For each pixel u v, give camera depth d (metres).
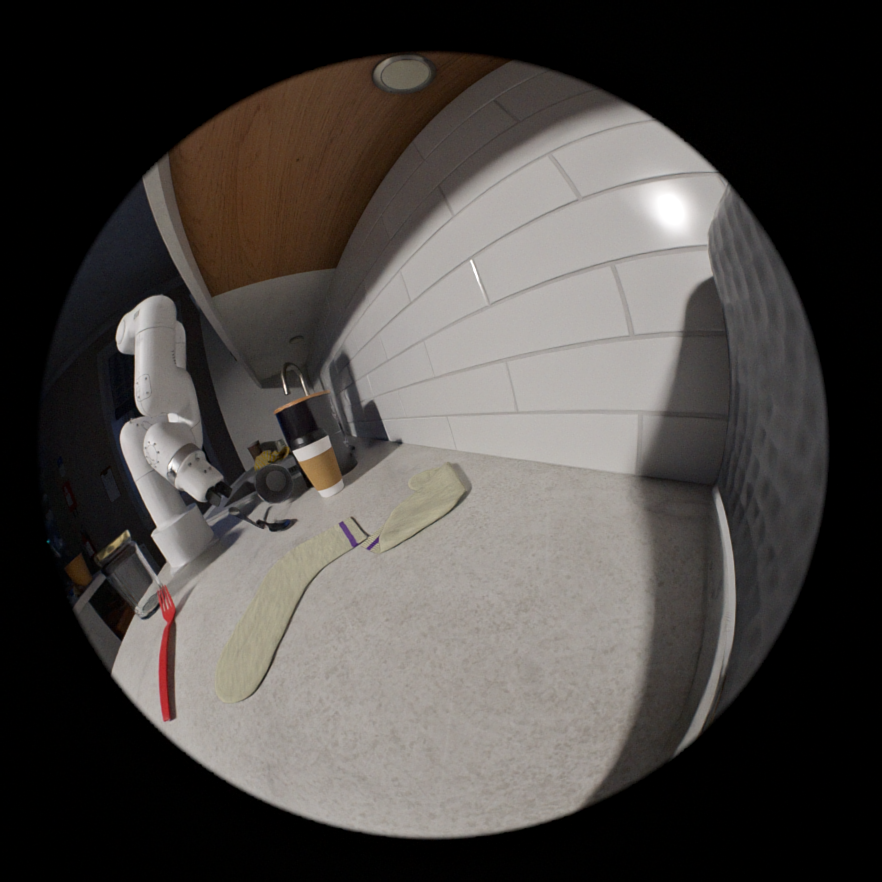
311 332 0.789
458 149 0.100
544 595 0.098
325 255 0.353
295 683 0.066
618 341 0.126
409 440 0.481
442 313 0.255
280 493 0.429
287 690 0.060
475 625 0.095
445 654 0.083
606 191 0.060
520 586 0.110
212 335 0.863
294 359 1.042
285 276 0.359
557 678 0.053
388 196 0.202
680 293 0.067
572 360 0.164
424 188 0.162
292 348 0.866
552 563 0.117
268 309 0.458
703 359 0.073
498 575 0.124
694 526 0.077
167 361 0.168
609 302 0.115
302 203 0.179
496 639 0.084
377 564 0.165
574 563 0.109
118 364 0.608
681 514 0.091
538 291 0.156
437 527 0.192
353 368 0.575
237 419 1.045
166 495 0.206
